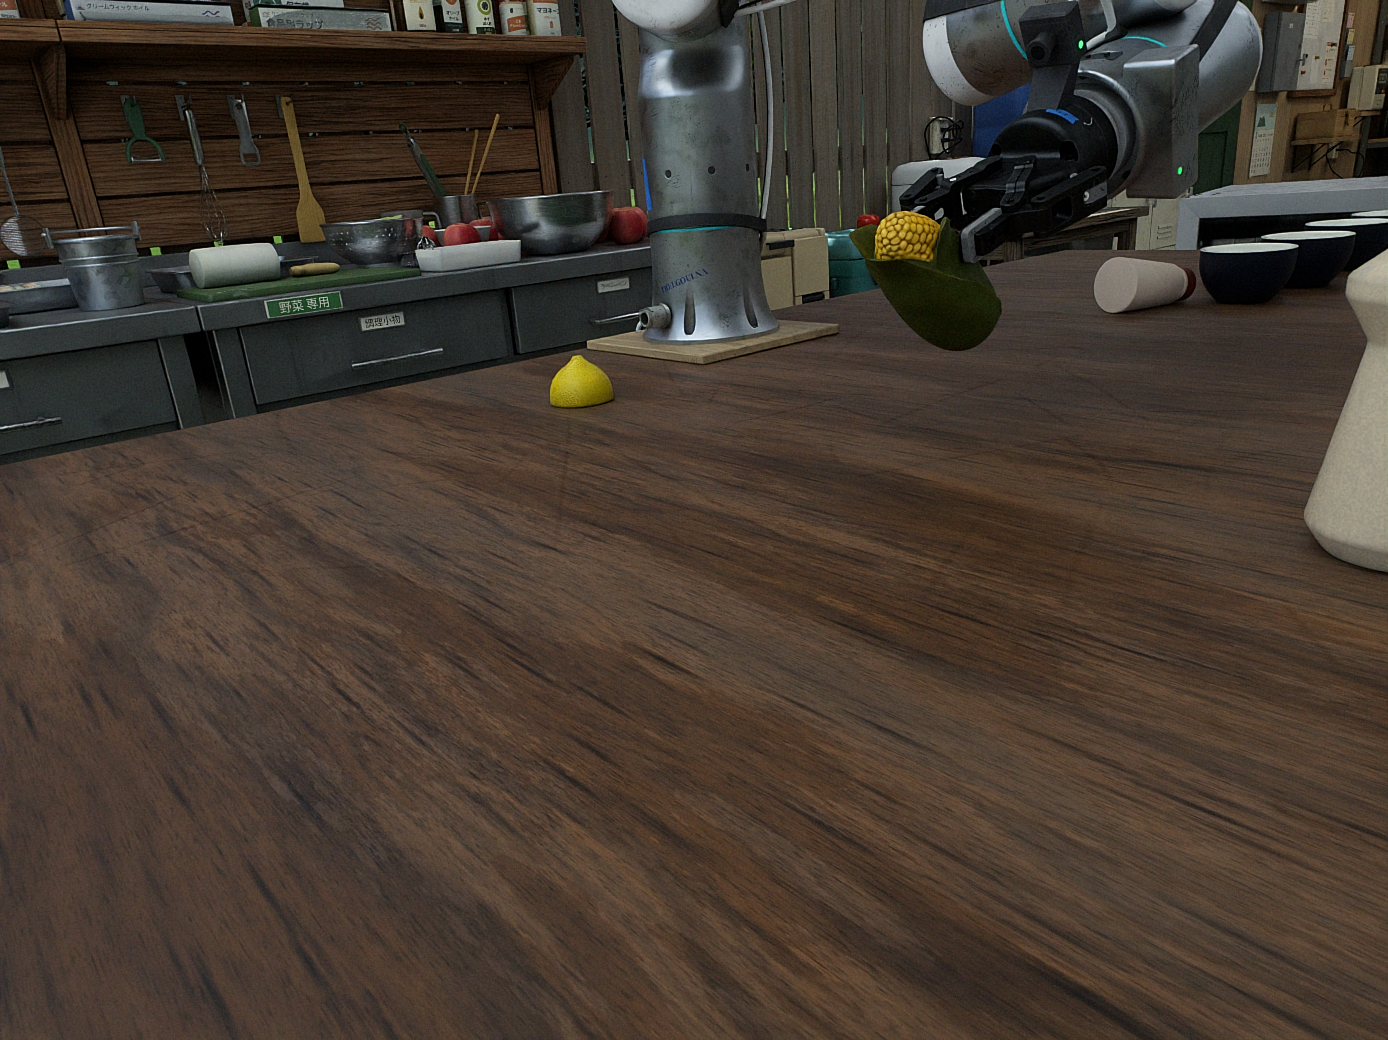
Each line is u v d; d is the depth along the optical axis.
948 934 0.241
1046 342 0.967
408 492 0.645
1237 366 0.801
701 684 0.370
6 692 0.410
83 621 0.477
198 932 0.263
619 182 2.755
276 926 0.263
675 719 0.347
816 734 0.331
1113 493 0.535
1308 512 0.440
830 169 3.281
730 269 1.053
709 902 0.258
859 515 0.534
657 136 1.019
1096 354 0.892
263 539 0.575
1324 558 0.434
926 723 0.332
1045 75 0.665
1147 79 0.657
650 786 0.310
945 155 3.653
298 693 0.389
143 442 0.855
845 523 0.524
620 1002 0.229
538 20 2.279
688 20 0.913
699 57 1.005
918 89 3.480
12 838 0.311
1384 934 0.232
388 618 0.452
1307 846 0.261
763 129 3.056
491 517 0.581
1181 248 2.029
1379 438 0.403
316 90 2.149
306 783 0.327
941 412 0.735
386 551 0.539
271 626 0.453
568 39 2.286
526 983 0.237
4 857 0.302
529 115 2.486
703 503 0.575
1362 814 0.272
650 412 0.812
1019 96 3.383
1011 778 0.299
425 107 2.311
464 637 0.426
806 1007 0.224
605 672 0.385
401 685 0.388
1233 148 4.739
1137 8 0.711
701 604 0.439
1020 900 0.250
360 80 2.204
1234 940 0.233
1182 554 0.450
